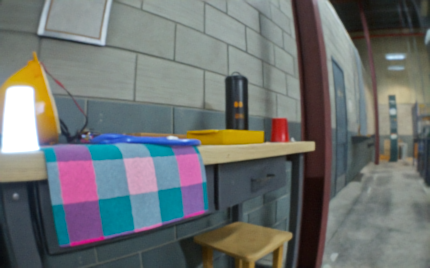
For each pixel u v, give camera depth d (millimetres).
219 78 1370
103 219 345
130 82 943
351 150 4678
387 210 2488
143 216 398
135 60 963
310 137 1510
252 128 1626
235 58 1489
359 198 3245
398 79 9296
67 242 292
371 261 1403
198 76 1243
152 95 1029
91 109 818
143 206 401
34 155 292
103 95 854
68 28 708
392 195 3141
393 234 1771
